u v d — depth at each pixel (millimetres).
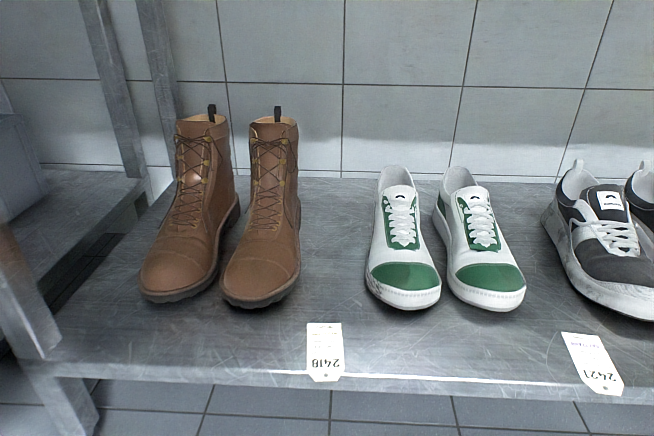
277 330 537
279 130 633
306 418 648
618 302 544
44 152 982
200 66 861
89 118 932
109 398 674
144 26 760
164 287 555
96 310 567
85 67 874
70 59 867
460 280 573
